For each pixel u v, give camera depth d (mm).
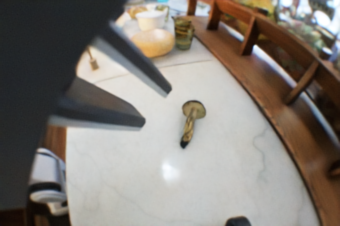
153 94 236
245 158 173
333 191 112
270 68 290
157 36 279
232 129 200
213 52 312
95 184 148
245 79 253
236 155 175
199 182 155
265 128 201
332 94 128
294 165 161
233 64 282
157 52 271
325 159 148
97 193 142
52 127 1174
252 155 175
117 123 60
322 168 140
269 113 205
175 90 243
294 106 218
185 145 176
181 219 130
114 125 59
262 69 282
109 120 54
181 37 292
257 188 147
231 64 281
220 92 244
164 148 181
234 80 267
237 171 162
